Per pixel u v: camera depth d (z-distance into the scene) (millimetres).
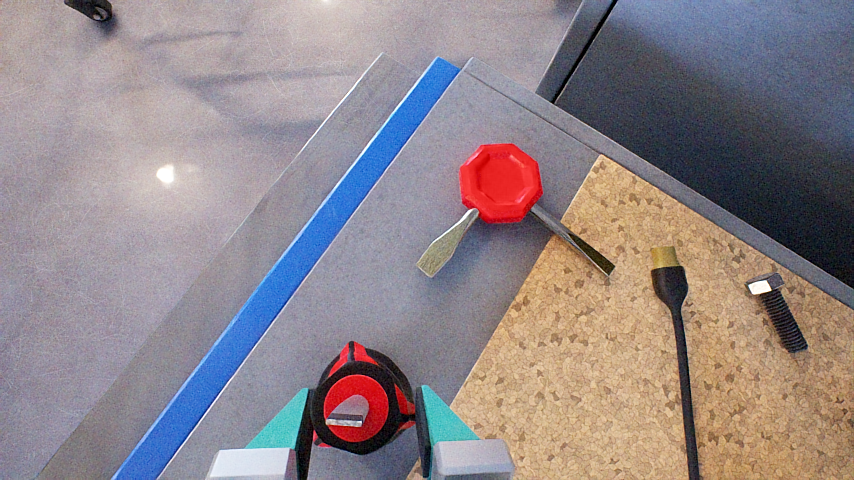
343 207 245
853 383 225
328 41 1204
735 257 237
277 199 248
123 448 211
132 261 1019
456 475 127
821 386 223
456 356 217
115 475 205
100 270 1008
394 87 271
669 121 356
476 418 207
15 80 1108
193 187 1073
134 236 1033
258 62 1172
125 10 1182
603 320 223
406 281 224
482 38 1244
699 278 233
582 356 218
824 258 381
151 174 1074
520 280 229
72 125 1090
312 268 223
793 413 218
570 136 253
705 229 240
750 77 289
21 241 1010
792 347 220
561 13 1287
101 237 1027
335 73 1181
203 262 1030
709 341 224
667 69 319
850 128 280
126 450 211
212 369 219
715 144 349
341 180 250
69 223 1029
